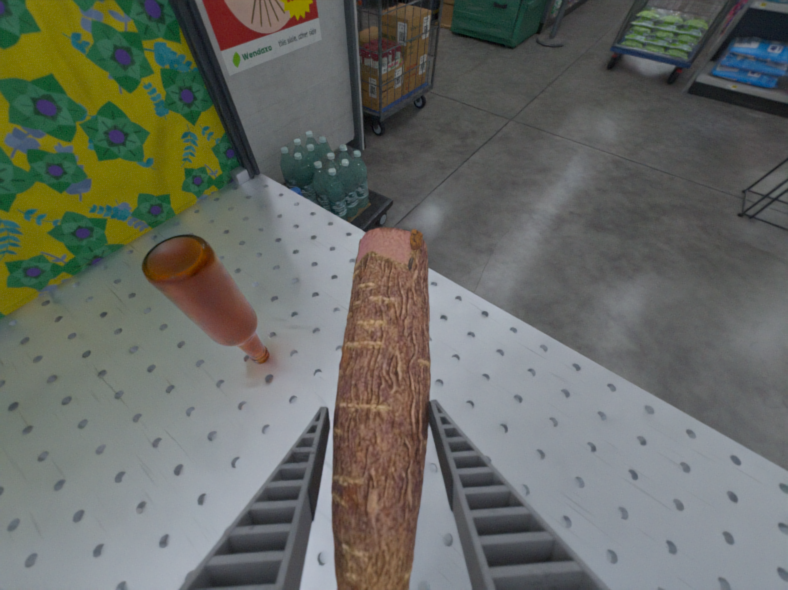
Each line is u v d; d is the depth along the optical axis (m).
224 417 0.430
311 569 0.339
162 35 0.501
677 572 0.339
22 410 0.434
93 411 0.434
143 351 0.485
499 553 0.108
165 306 0.533
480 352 0.486
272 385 0.455
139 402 0.441
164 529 0.359
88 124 0.484
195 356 0.481
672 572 0.339
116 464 0.397
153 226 0.639
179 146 0.603
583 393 0.450
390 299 0.199
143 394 0.447
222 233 0.634
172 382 0.457
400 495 0.163
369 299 0.202
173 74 0.538
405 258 0.216
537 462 0.399
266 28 1.390
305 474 0.139
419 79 2.505
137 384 0.456
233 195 0.703
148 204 0.611
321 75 1.742
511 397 0.446
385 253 0.215
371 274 0.209
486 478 0.137
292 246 0.614
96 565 0.341
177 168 0.620
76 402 0.441
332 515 0.174
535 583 0.099
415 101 2.708
